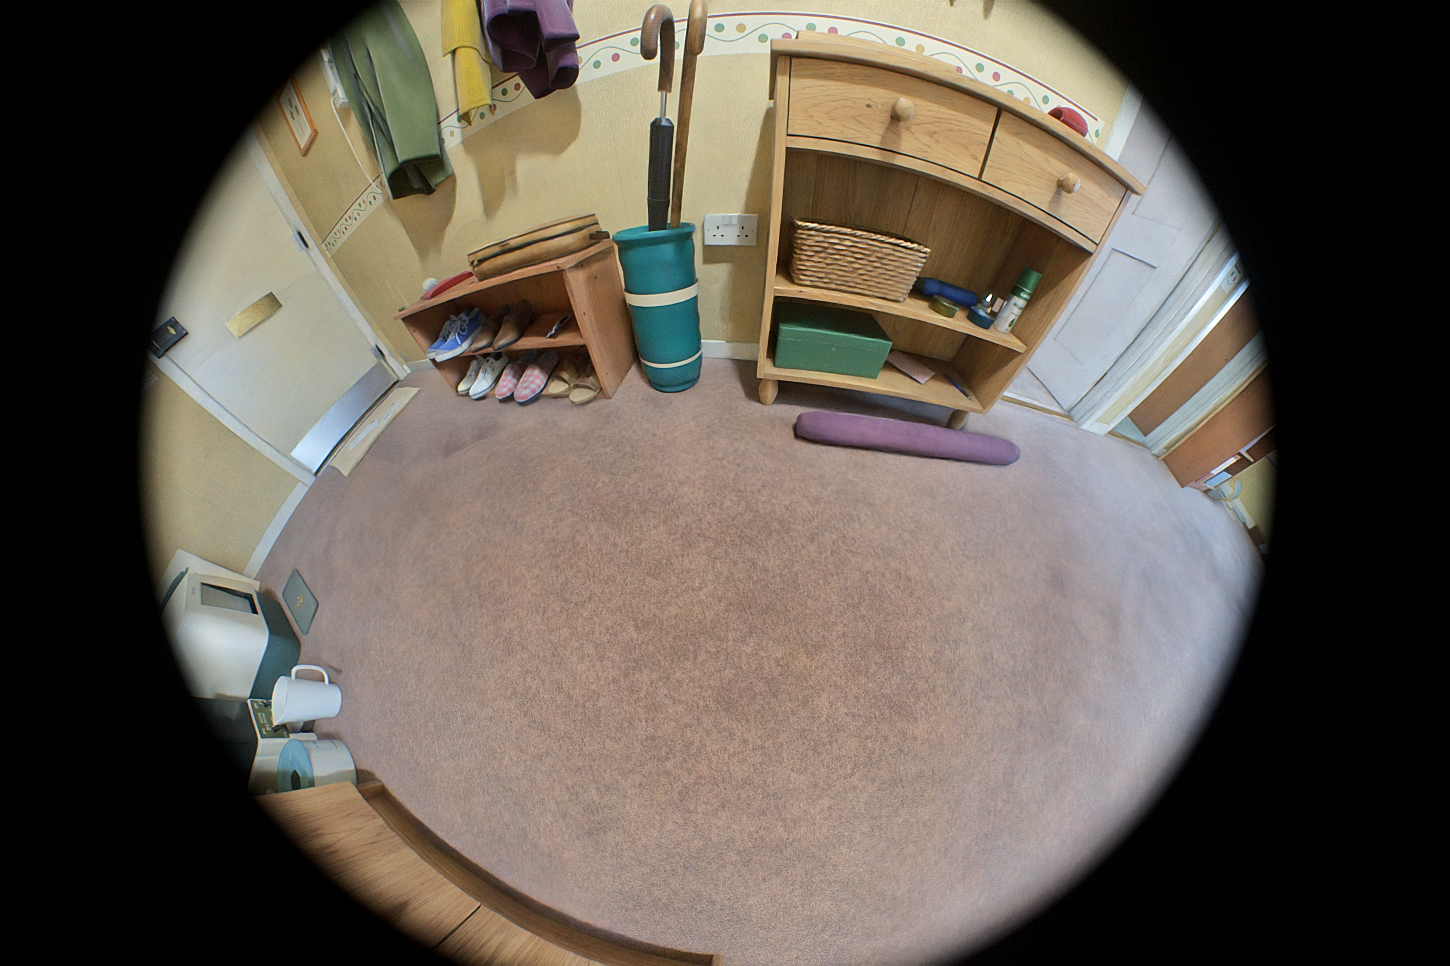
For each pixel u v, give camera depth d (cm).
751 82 29.1
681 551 53.4
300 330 51.1
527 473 67.0
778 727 32.5
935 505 55.7
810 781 25.9
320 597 37.2
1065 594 34.7
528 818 19.9
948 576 44.8
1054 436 67.7
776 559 51.5
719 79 29.2
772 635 42.6
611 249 65.1
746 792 25.7
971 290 52.1
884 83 15.2
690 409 79.1
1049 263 28.9
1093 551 38.3
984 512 52.7
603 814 22.6
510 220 58.9
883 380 64.7
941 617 39.9
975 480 58.9
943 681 32.3
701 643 42.3
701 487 62.7
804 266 46.7
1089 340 58.8
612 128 39.4
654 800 24.9
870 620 42.2
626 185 52.2
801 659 39.4
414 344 106.2
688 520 57.7
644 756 29.9
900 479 61.1
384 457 75.1
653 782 27.0
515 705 33.3
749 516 57.6
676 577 50.1
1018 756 18.2
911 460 64.5
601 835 20.0
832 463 65.2
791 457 66.9
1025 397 83.1
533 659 39.2
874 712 31.7
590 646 41.7
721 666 39.7
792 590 47.4
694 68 19.2
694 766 28.9
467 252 66.6
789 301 72.1
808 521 56.1
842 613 43.7
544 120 35.7
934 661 35.1
